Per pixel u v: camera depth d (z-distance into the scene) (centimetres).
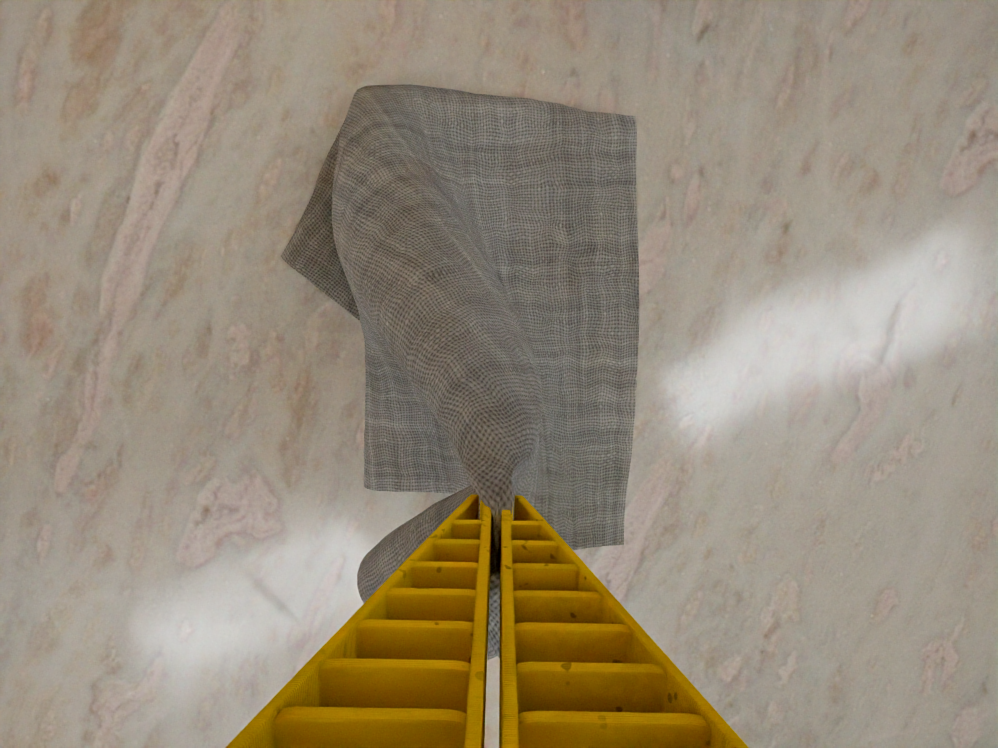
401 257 21.3
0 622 30.5
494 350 19.1
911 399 31.3
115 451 30.1
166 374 29.9
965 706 32.8
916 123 30.2
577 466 29.9
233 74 28.9
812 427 31.2
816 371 31.0
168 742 31.4
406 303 20.1
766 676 32.2
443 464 28.3
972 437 31.6
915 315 31.0
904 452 31.5
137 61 28.7
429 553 13.1
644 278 30.3
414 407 28.1
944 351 31.2
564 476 29.3
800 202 30.3
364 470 30.0
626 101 29.6
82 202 29.1
